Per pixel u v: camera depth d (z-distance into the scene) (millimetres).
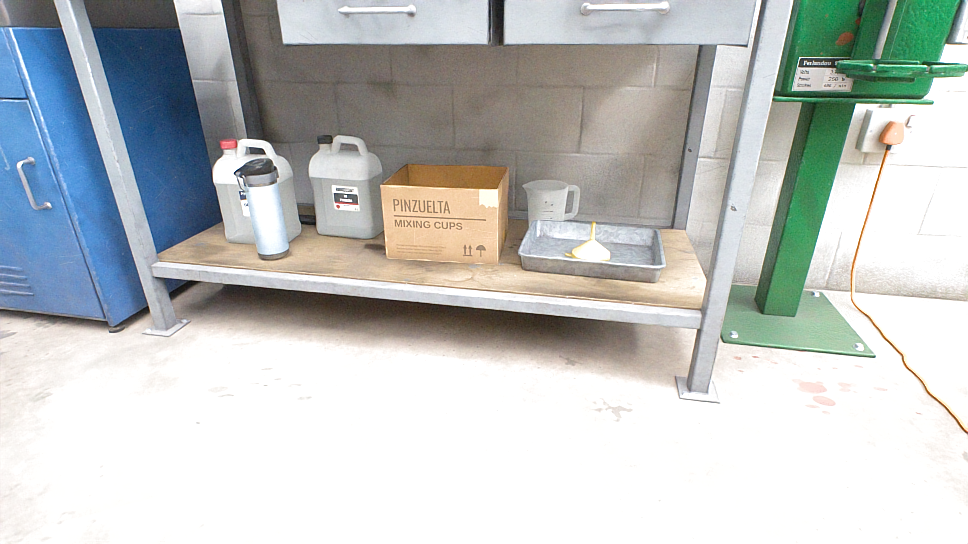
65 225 1283
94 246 1320
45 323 1471
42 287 1388
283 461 994
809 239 1374
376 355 1321
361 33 1000
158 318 1411
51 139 1194
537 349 1344
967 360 1293
